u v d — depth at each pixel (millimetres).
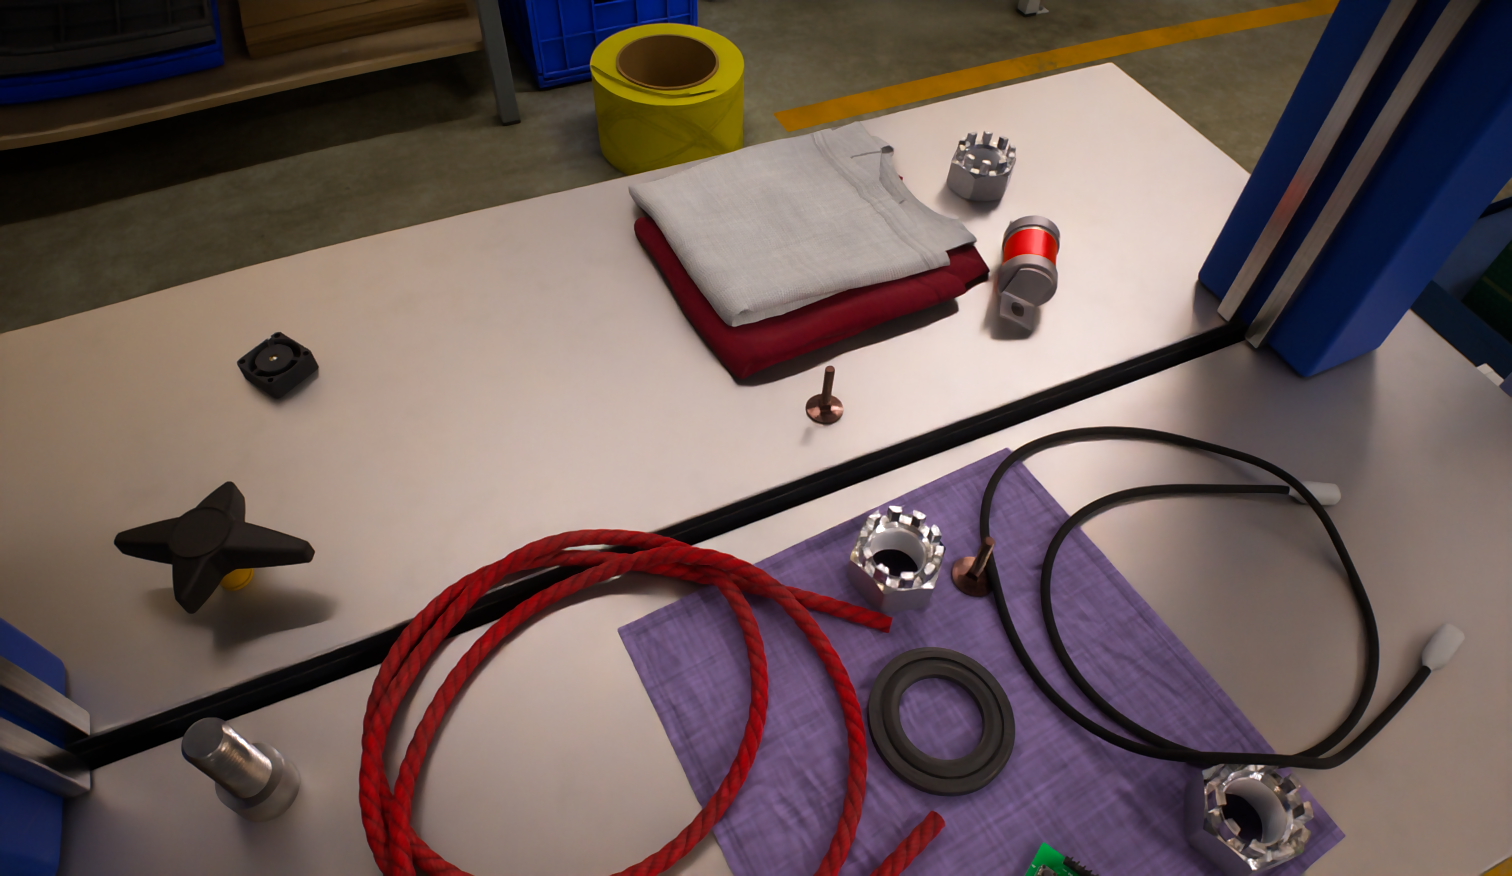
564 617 463
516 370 565
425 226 645
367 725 415
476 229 646
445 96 2060
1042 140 752
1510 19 417
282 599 461
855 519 508
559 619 462
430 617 452
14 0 1702
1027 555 499
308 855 387
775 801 411
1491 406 591
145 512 488
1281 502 532
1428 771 435
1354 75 483
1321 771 433
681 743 425
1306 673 465
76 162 1861
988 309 622
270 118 1981
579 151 1956
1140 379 588
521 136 1979
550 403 550
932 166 722
